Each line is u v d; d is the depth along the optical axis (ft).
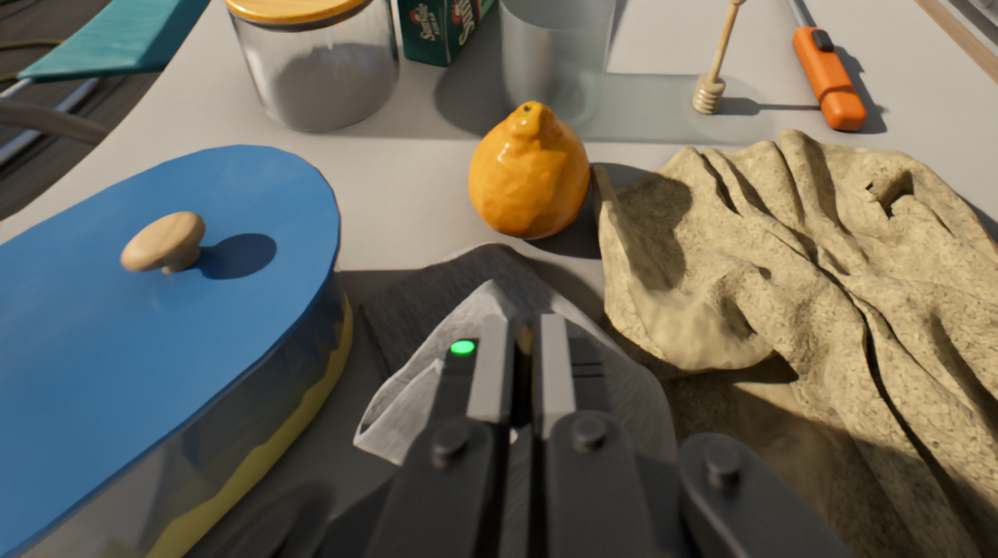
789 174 1.208
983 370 0.829
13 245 0.696
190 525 0.710
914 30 1.794
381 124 1.260
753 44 1.646
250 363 0.590
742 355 0.828
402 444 0.563
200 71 1.325
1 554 0.539
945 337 0.842
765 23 1.741
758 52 1.617
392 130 1.249
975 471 0.733
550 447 0.254
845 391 0.787
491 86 1.394
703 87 1.352
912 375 0.776
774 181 1.179
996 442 0.743
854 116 1.350
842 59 1.630
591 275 1.021
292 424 0.753
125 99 4.068
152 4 2.797
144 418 0.570
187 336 0.610
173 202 0.725
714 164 1.219
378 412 0.608
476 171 0.999
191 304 0.632
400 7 1.340
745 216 1.081
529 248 1.053
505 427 0.278
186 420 0.565
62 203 1.048
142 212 0.714
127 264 0.618
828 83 1.428
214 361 0.592
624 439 0.260
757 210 1.084
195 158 0.781
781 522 0.231
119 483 0.585
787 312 0.853
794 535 0.229
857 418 0.771
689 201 1.151
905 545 0.782
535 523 0.278
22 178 3.592
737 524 0.228
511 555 0.459
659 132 1.326
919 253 0.999
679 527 0.242
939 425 0.747
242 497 0.760
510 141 0.971
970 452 0.733
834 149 1.310
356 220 1.058
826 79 1.441
